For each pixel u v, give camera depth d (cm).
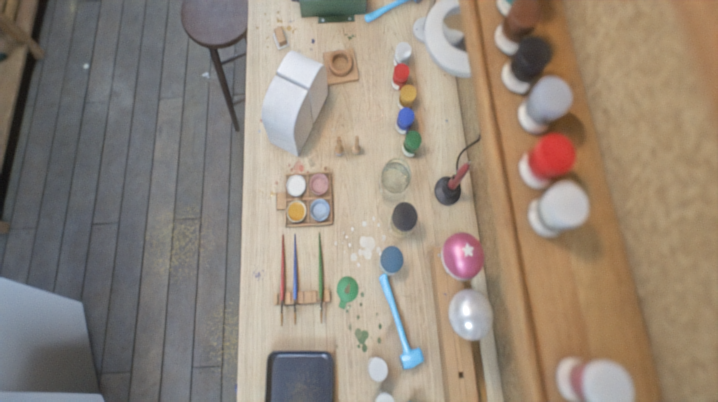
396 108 98.9
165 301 168.7
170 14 212.3
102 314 167.2
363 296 85.5
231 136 191.9
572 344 41.3
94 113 195.0
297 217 89.0
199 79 200.6
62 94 198.1
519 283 41.9
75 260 173.9
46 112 195.2
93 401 144.4
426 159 94.9
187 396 158.0
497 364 81.6
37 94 198.2
